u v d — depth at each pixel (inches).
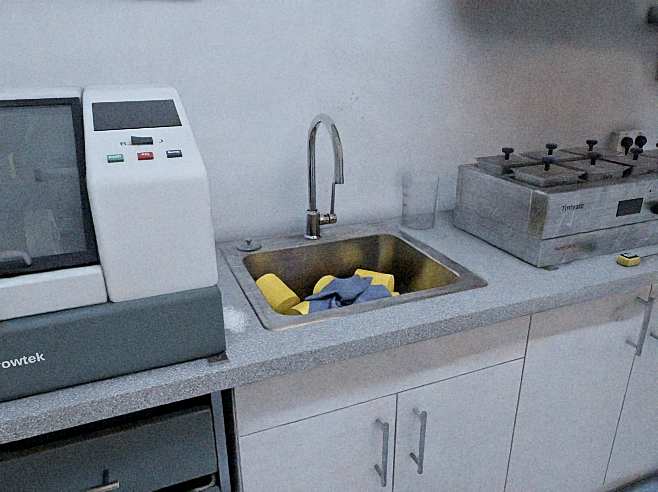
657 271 49.00
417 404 44.67
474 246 55.04
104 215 30.39
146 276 32.60
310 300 49.82
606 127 73.95
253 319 40.52
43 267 30.81
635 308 52.29
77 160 35.11
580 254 51.01
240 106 53.05
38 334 30.45
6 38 43.64
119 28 46.58
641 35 70.69
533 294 44.25
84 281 31.22
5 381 30.63
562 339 49.40
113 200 30.30
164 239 32.25
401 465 46.53
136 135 34.22
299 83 54.62
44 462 33.44
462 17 59.37
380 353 41.05
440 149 64.27
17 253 29.29
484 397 47.82
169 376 33.53
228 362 34.98
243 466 39.52
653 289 52.38
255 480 40.46
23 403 31.07
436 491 49.76
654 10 69.43
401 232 59.08
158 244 32.21
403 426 44.91
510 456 52.54
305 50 53.69
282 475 41.38
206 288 34.19
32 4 43.55
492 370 46.98
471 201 57.46
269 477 40.92
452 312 41.35
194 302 33.61
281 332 38.63
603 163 54.45
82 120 39.01
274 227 59.10
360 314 41.15
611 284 46.96
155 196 31.15
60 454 33.68
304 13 52.40
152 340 33.37
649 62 72.94
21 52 44.37
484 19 60.55
